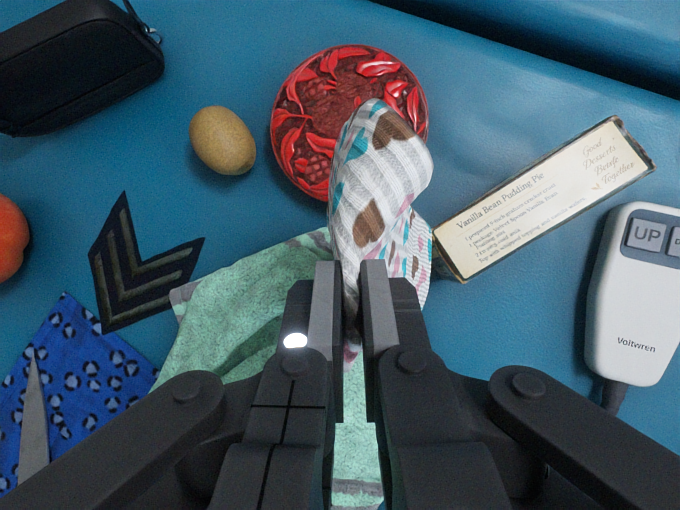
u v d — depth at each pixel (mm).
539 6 308
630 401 296
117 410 347
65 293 354
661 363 274
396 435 66
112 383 348
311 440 66
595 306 283
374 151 115
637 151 217
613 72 327
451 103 314
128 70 317
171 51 344
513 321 307
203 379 78
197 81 341
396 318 99
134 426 70
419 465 56
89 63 291
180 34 343
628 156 217
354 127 142
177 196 343
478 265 224
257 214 333
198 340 315
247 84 335
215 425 74
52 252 358
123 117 350
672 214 274
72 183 356
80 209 354
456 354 312
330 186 192
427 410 70
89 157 354
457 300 312
